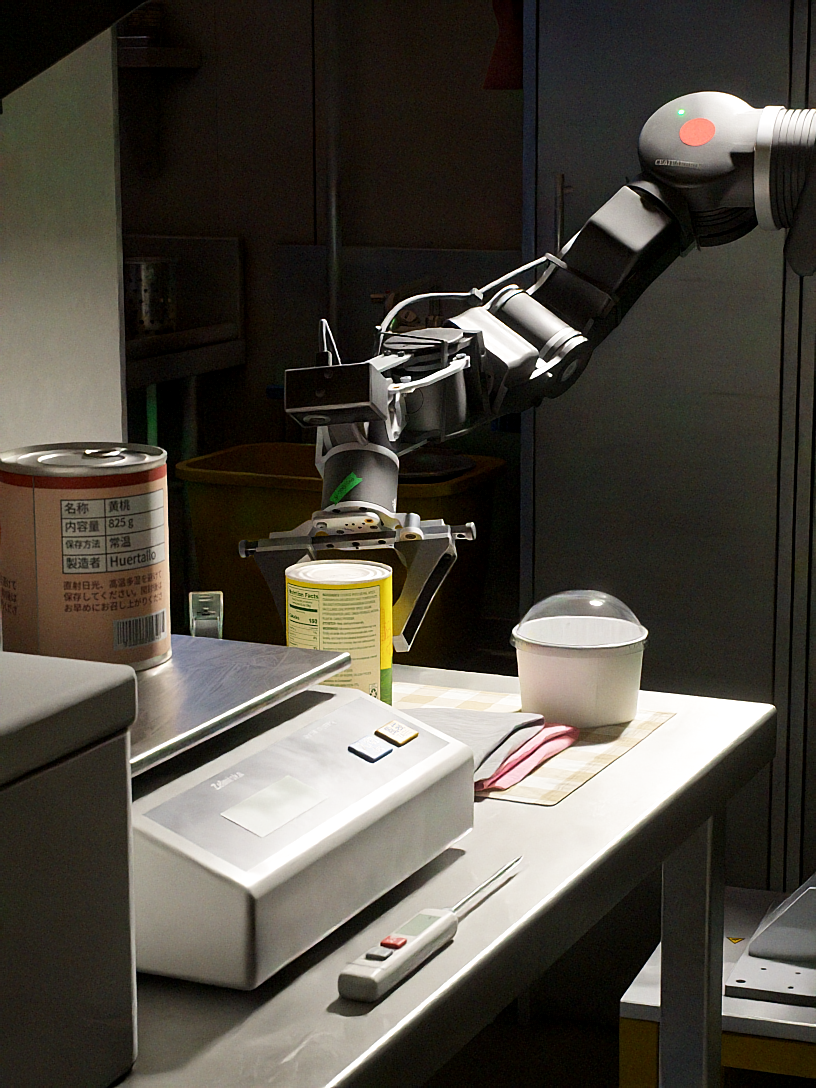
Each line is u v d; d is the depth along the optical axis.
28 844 0.970
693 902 1.689
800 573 2.880
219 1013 1.134
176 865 1.138
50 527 1.320
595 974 3.093
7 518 1.337
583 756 1.561
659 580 2.959
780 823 2.948
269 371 3.709
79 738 1.000
